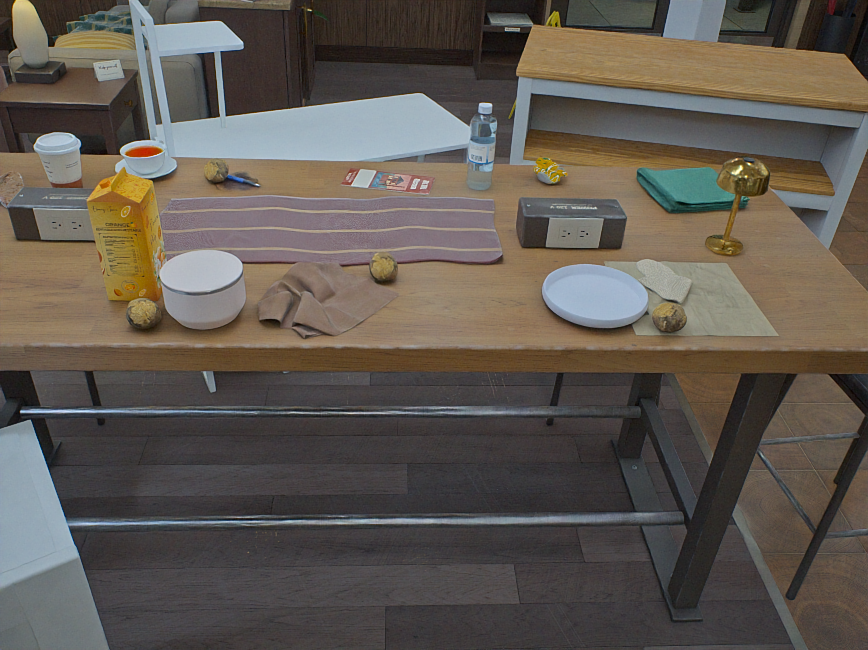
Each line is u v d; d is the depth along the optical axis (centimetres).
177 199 177.9
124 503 223.5
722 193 188.5
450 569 210.0
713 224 180.8
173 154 224.6
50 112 321.5
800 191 284.0
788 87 273.7
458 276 156.8
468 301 149.5
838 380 186.7
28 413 216.0
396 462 241.7
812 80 281.6
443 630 195.0
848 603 207.3
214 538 214.9
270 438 247.8
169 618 194.3
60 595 118.6
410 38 563.7
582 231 165.4
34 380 265.5
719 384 281.0
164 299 136.7
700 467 246.1
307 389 268.1
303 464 239.1
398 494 231.1
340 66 561.9
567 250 167.6
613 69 281.9
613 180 198.4
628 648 193.3
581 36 316.6
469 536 219.4
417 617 197.7
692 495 200.8
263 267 156.2
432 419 258.5
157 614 195.0
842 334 146.2
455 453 246.1
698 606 202.8
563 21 571.8
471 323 143.5
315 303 141.9
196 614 195.5
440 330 141.3
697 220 182.2
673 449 214.5
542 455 247.1
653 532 222.2
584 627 197.6
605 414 227.4
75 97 323.5
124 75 348.7
